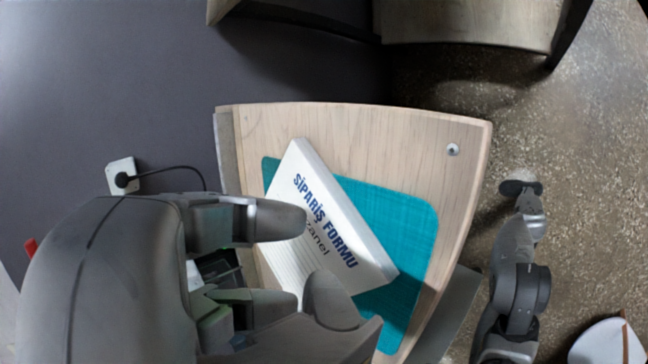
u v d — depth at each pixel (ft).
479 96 2.357
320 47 2.246
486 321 1.289
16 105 0.485
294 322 0.191
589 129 1.222
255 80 1.912
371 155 0.538
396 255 0.547
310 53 2.192
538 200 1.511
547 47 1.033
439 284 0.471
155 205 0.178
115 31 0.946
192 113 1.637
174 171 1.675
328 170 0.651
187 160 1.729
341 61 2.508
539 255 2.076
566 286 1.670
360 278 0.599
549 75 1.482
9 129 0.480
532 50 1.198
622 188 0.875
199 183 1.861
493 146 2.410
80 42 0.769
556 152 1.704
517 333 0.706
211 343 0.281
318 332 0.179
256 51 1.810
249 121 0.977
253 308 0.371
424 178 0.447
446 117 0.374
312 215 0.691
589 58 0.882
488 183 2.590
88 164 1.138
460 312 2.160
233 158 1.185
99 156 1.193
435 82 2.777
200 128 1.725
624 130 0.719
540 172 1.947
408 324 0.574
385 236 0.561
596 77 0.899
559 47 0.815
